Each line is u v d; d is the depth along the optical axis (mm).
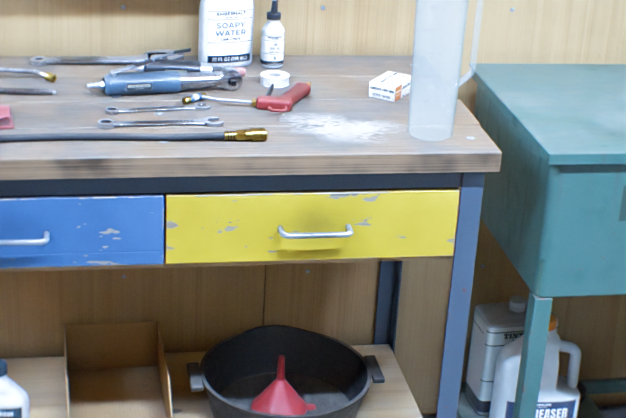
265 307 2981
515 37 2821
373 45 2772
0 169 2151
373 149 2275
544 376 2796
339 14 2732
